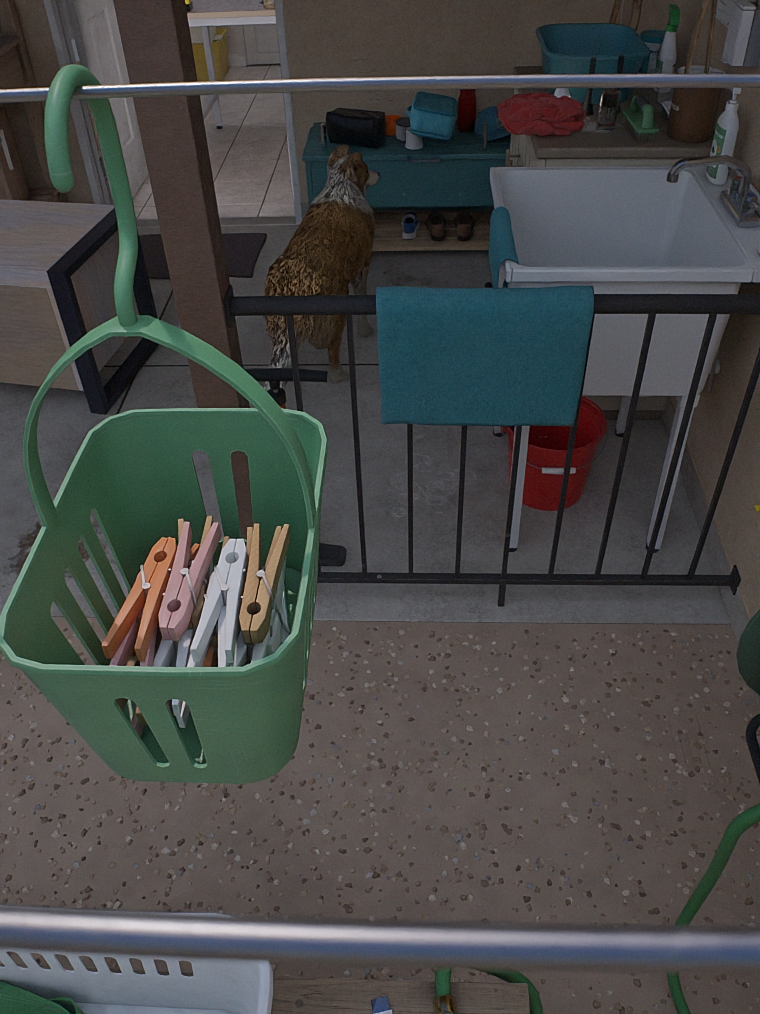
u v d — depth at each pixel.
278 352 2.640
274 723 0.371
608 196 2.202
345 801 1.817
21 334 2.714
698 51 2.380
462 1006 1.123
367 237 2.916
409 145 3.349
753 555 2.002
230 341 1.664
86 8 3.592
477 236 3.679
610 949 0.071
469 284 3.484
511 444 2.388
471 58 3.440
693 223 2.098
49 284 2.555
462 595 2.237
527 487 2.428
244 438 0.459
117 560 0.460
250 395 0.333
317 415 2.845
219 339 1.642
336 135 3.385
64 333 2.673
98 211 2.839
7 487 2.619
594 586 2.246
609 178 2.172
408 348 1.640
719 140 2.004
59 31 3.432
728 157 1.855
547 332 1.602
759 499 1.968
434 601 2.225
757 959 0.070
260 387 0.341
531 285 1.798
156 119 1.360
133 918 0.074
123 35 1.274
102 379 3.048
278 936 0.073
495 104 3.561
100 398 2.830
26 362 2.792
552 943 0.072
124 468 0.464
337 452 2.696
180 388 2.990
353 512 2.487
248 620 0.400
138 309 3.116
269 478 0.475
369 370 3.036
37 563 0.376
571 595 2.225
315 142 3.453
